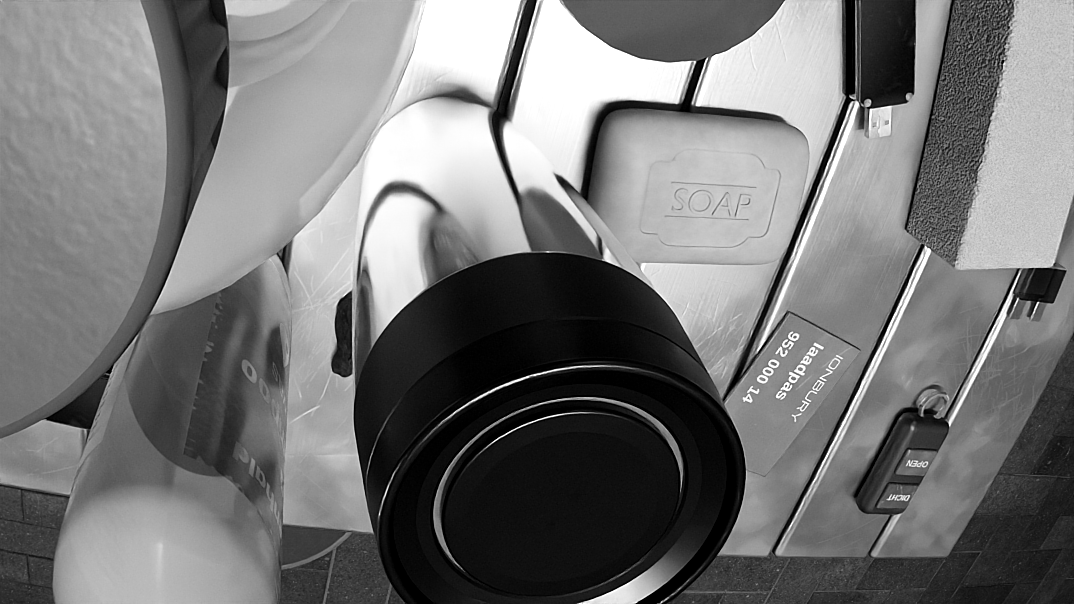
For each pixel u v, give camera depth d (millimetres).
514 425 165
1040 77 332
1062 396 1565
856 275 414
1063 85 336
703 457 179
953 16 355
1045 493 1702
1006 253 371
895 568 1686
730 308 407
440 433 161
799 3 344
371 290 214
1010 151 345
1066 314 461
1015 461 1620
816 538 498
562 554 183
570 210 222
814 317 420
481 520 174
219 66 54
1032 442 1606
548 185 237
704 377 173
